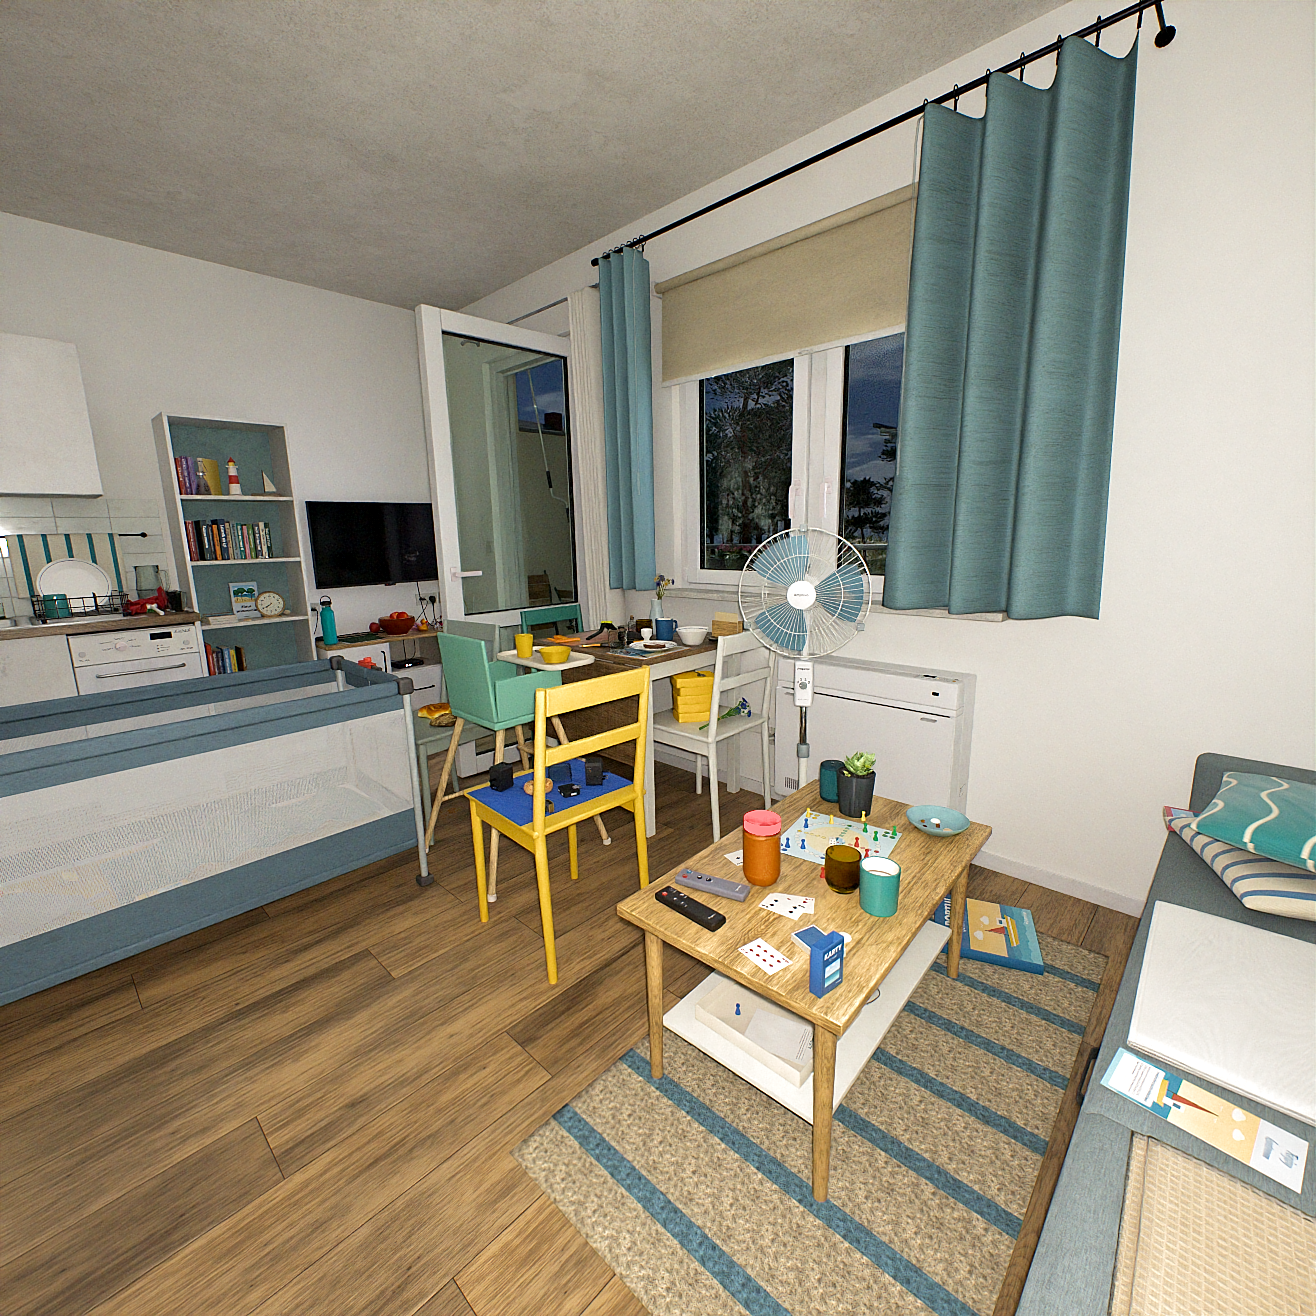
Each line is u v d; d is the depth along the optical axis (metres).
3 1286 1.063
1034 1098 1.365
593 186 2.662
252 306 3.463
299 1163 1.261
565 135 2.315
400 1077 1.456
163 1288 1.055
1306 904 1.242
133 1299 1.041
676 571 3.147
